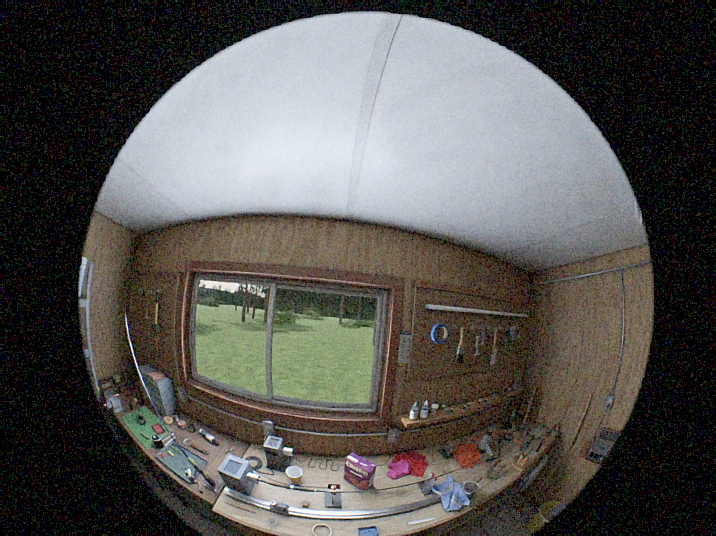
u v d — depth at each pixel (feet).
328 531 0.706
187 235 2.370
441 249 3.333
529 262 3.311
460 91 0.473
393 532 0.730
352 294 3.232
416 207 2.406
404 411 2.920
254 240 2.704
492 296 3.362
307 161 1.551
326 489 1.615
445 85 0.464
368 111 0.883
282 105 0.707
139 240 1.809
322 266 2.892
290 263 2.800
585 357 1.601
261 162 1.427
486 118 0.640
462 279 3.368
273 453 1.874
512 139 0.713
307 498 1.317
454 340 3.123
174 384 1.990
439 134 1.030
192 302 2.506
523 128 0.511
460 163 1.333
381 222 3.025
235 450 1.828
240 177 1.597
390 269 3.095
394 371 2.908
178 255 2.297
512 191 1.420
